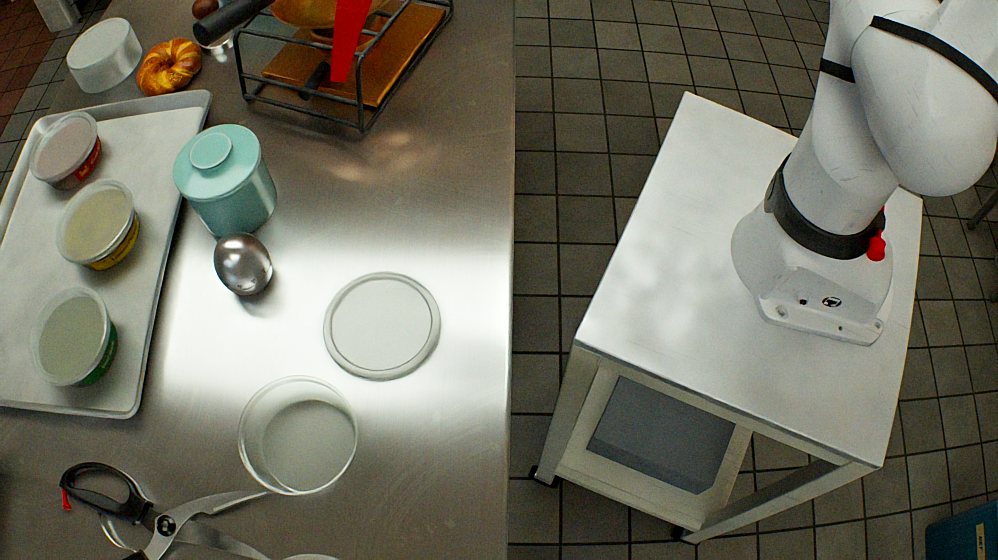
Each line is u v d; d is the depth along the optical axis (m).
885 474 1.390
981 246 1.714
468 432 0.606
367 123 0.789
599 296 0.706
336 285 0.682
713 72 2.046
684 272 0.719
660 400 1.189
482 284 0.680
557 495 1.414
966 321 1.586
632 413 1.178
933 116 0.355
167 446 0.594
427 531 0.560
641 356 0.672
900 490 1.365
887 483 1.378
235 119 0.802
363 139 0.777
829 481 0.693
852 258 0.601
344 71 0.388
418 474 0.586
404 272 0.688
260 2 0.638
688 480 1.134
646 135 1.906
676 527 1.323
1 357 0.634
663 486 1.206
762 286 0.681
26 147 0.773
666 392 0.695
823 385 0.649
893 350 0.664
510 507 1.403
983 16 0.323
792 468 1.418
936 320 1.593
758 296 0.692
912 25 0.379
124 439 0.596
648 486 1.207
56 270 0.692
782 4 2.260
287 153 0.770
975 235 1.735
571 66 2.049
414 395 0.624
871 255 0.587
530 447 1.470
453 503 0.573
